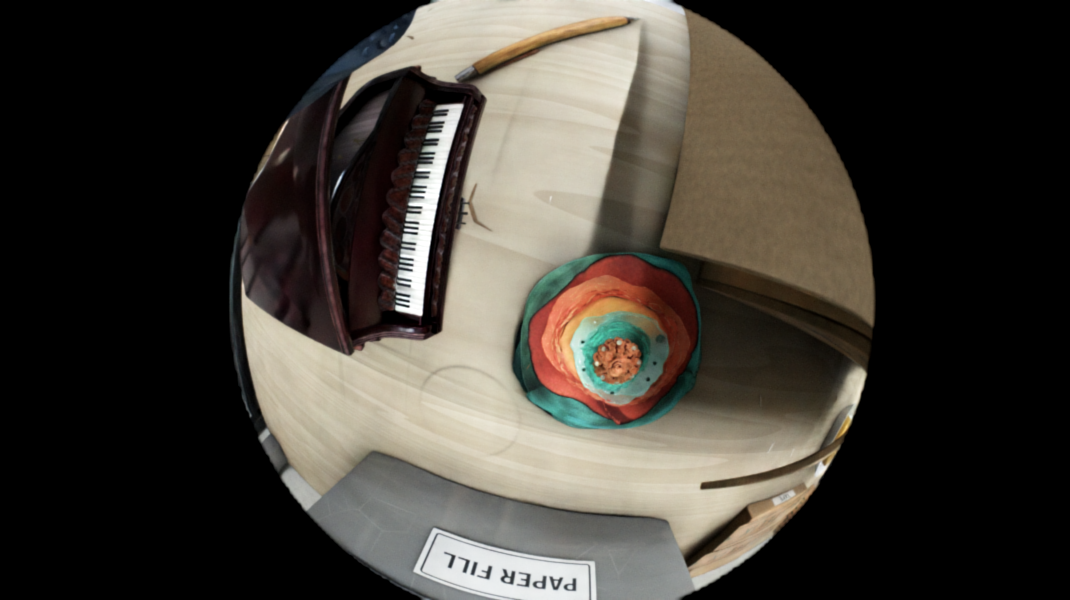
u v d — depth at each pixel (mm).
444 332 165
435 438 178
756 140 53
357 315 81
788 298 71
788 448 171
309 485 236
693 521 186
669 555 130
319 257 57
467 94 86
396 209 86
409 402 175
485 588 84
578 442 173
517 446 175
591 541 148
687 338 140
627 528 165
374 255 84
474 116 96
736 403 164
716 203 68
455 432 176
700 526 188
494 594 80
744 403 164
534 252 156
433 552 102
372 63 133
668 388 150
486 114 144
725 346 158
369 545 79
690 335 143
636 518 178
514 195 151
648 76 133
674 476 175
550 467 177
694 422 167
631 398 144
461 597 68
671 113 138
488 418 173
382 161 74
